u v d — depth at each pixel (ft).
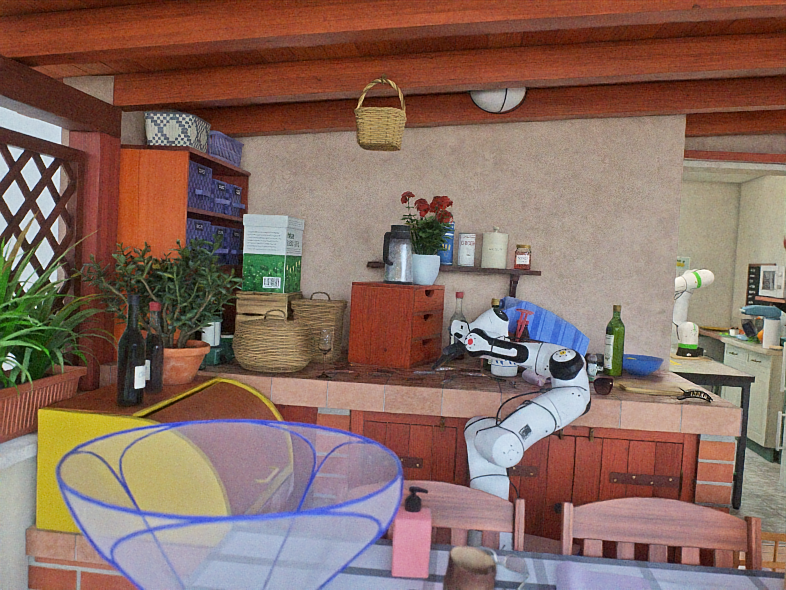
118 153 8.431
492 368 9.072
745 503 14.745
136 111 9.093
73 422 5.869
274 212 10.864
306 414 8.205
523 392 7.912
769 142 12.258
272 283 9.631
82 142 8.015
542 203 10.450
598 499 7.916
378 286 9.346
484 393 7.840
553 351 7.312
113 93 8.476
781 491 15.696
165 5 6.273
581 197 10.390
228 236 10.213
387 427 8.118
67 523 5.915
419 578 4.829
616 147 10.308
